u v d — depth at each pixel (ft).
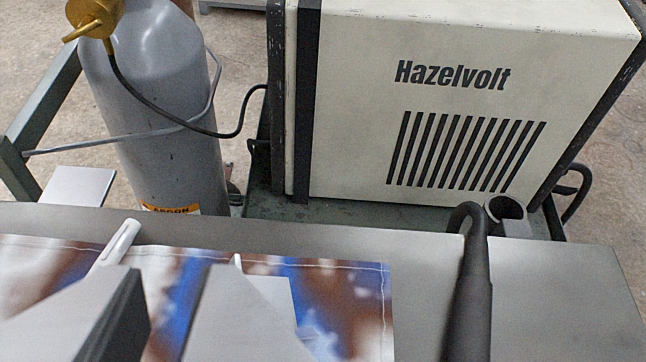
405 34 1.686
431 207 2.527
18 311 1.224
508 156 2.152
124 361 0.285
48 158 5.170
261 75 6.320
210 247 1.386
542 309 1.330
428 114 1.977
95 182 1.550
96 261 1.272
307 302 1.292
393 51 1.744
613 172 5.606
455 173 2.256
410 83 1.855
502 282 1.376
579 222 5.095
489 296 1.249
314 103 1.936
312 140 2.106
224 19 7.102
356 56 1.768
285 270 1.350
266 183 2.556
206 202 2.927
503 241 1.468
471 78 1.822
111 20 1.744
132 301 0.299
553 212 2.483
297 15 1.629
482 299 1.230
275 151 2.188
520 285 1.374
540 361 1.234
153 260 1.335
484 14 1.673
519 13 1.694
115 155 5.261
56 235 1.377
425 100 1.919
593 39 1.669
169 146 2.430
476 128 2.022
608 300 1.362
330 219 2.433
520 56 1.736
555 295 1.361
